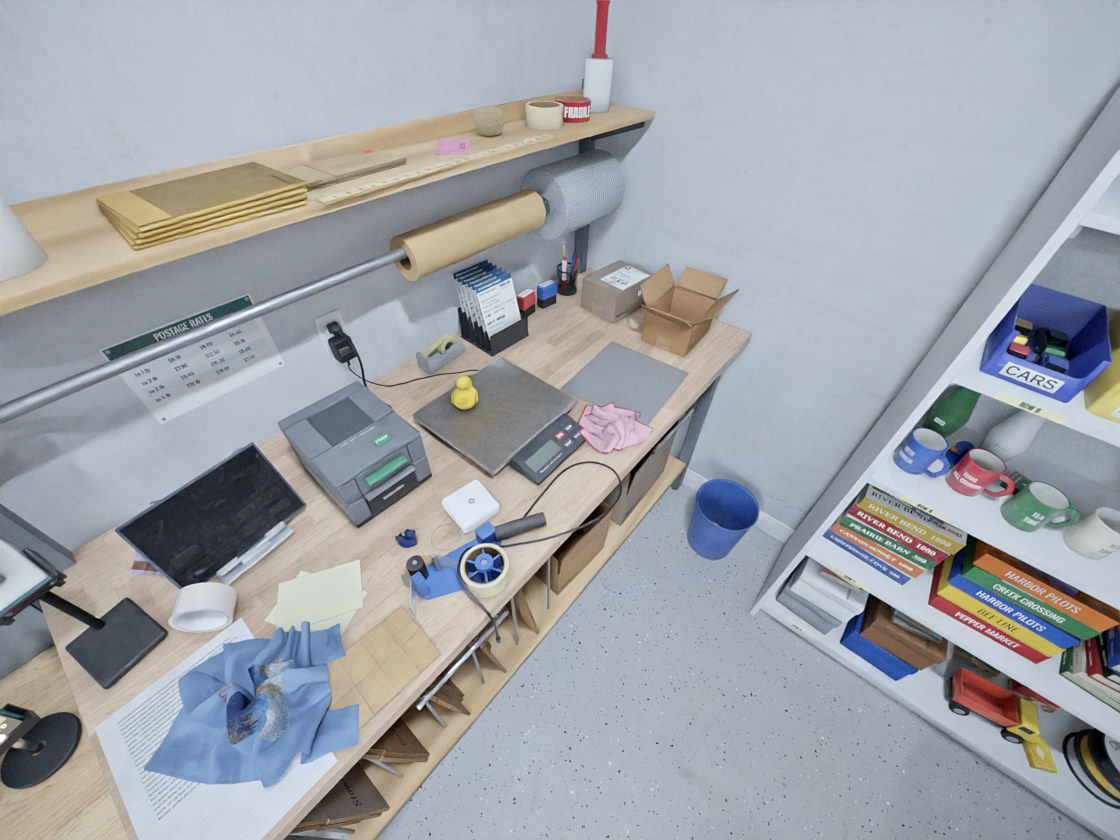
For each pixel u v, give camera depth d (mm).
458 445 1090
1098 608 998
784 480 1820
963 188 1024
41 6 590
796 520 1891
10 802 738
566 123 1203
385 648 798
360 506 935
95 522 941
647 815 1325
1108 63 800
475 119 1056
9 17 574
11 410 657
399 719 1277
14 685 863
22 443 790
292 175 809
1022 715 1322
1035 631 1112
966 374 884
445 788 1358
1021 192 965
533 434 1123
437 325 1441
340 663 778
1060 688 1124
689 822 1315
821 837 1295
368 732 711
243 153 845
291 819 634
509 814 1319
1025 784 1376
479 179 1298
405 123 998
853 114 1081
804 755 1438
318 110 907
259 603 852
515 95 1255
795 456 1724
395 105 1019
